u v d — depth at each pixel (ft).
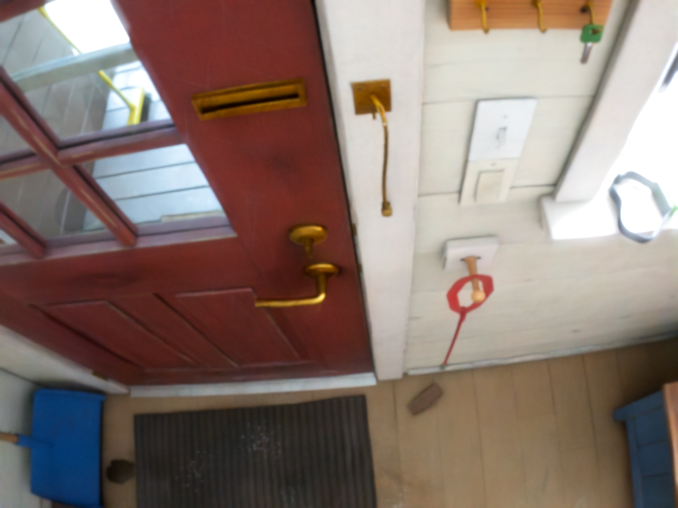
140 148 2.010
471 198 2.417
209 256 2.913
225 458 5.786
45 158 1.987
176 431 5.970
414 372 5.837
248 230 2.663
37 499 5.487
